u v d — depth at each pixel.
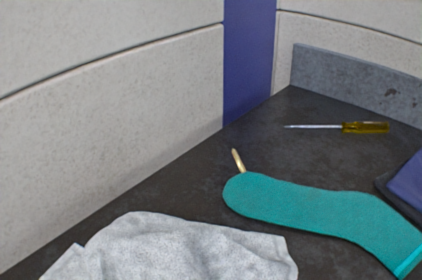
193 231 0.248
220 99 0.564
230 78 0.563
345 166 0.416
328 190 0.371
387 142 0.466
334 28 0.559
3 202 0.289
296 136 0.483
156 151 0.475
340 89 0.584
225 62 0.535
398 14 0.462
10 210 0.300
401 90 0.500
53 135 0.324
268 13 0.590
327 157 0.435
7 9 0.229
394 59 0.505
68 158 0.350
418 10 0.431
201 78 0.501
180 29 0.426
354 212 0.333
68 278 0.242
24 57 0.265
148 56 0.398
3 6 0.224
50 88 0.302
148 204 0.358
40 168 0.322
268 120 0.525
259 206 0.347
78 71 0.325
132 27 0.361
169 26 0.408
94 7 0.309
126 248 0.225
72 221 0.383
